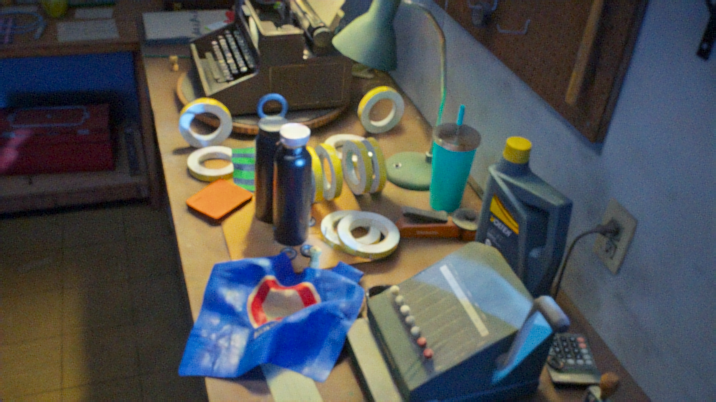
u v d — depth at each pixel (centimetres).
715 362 101.2
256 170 138.5
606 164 119.5
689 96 100.0
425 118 188.6
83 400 208.0
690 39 98.5
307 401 109.3
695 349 104.7
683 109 101.4
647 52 106.9
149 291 247.9
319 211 149.5
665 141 105.6
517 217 121.8
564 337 123.9
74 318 234.3
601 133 117.8
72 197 271.1
